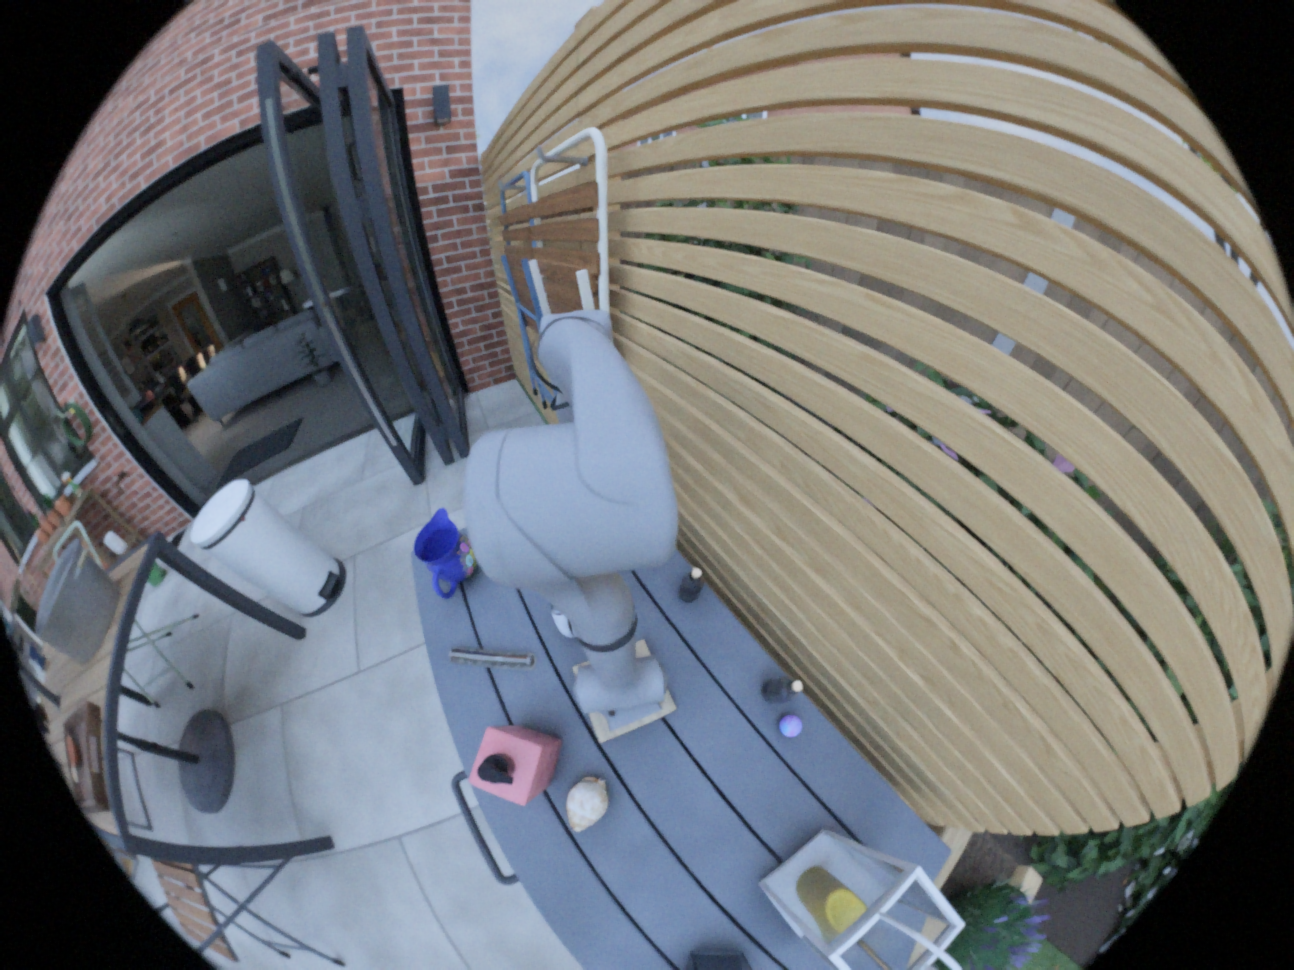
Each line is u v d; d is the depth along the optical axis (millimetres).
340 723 573
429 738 633
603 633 164
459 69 682
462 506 1327
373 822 387
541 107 481
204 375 1348
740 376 430
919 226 160
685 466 649
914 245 171
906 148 129
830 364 297
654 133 318
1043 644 150
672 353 531
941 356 196
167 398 1435
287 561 696
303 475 1373
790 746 348
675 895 193
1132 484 75
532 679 417
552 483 91
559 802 285
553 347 128
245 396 1825
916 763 314
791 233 259
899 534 298
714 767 333
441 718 688
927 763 294
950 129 93
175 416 1633
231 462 1380
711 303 403
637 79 276
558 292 683
